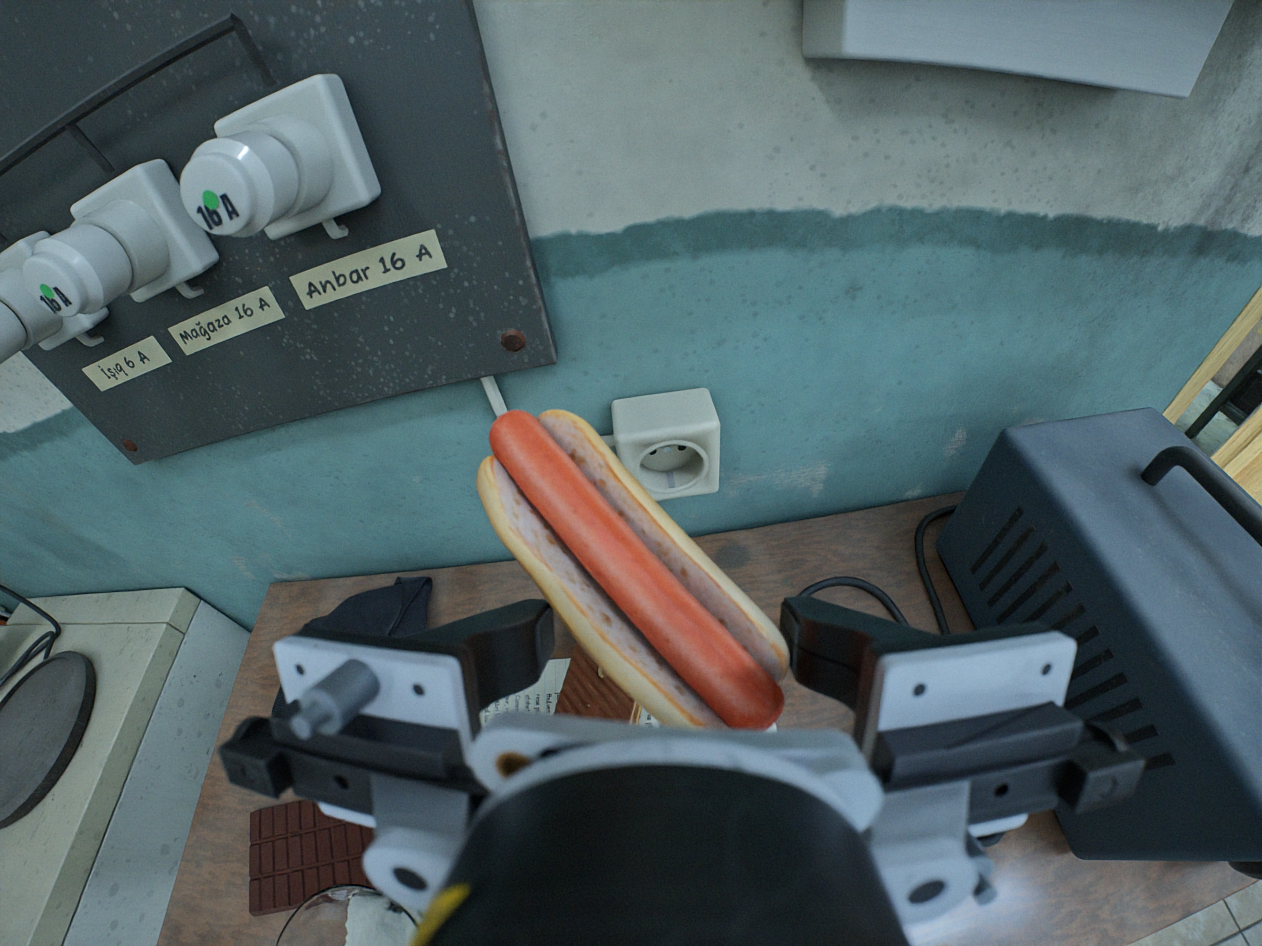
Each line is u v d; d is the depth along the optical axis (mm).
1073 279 224
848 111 165
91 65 102
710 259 223
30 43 90
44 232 138
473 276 206
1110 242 202
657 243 215
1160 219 186
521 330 231
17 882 202
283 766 68
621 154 181
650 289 234
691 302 241
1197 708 116
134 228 131
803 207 202
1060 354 270
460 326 226
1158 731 132
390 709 76
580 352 260
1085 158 167
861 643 105
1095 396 304
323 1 110
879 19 111
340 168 144
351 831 243
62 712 300
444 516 359
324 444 292
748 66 153
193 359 213
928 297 239
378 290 205
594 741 53
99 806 262
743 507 377
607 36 143
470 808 64
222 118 120
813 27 131
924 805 55
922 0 105
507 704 310
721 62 152
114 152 127
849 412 307
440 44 130
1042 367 280
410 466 315
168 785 336
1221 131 143
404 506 347
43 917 191
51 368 195
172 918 200
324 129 132
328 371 235
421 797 63
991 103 155
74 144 120
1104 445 214
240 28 102
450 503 348
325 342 221
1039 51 111
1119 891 156
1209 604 138
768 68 153
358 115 144
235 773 66
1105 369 281
